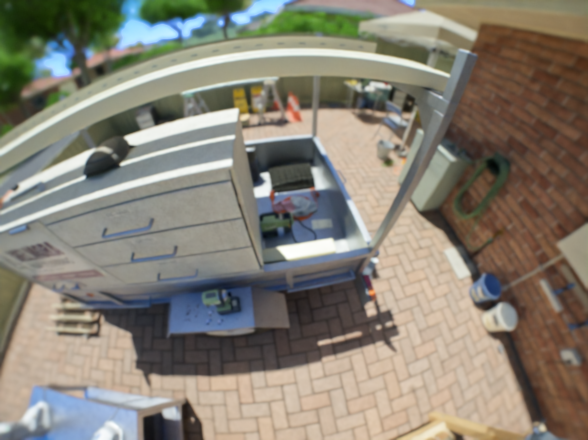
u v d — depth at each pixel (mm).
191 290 1032
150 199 443
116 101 302
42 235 414
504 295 1301
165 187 431
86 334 1256
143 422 788
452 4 769
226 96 4118
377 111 4403
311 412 1083
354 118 3988
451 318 1426
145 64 581
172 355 1307
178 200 469
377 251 999
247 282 1049
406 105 4491
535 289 979
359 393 1152
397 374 1206
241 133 698
